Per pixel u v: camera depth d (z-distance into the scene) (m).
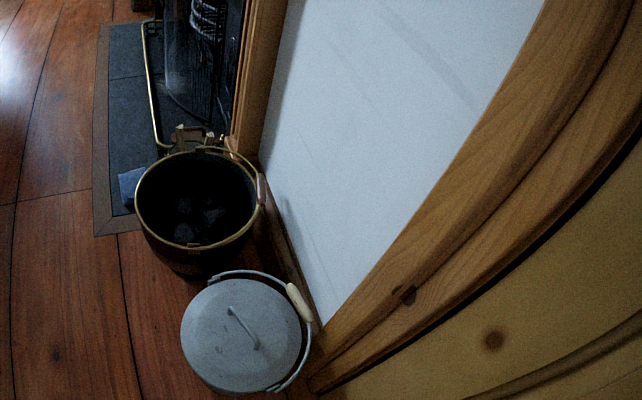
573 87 0.155
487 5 0.213
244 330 0.556
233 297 0.589
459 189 0.267
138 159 1.008
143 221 0.646
